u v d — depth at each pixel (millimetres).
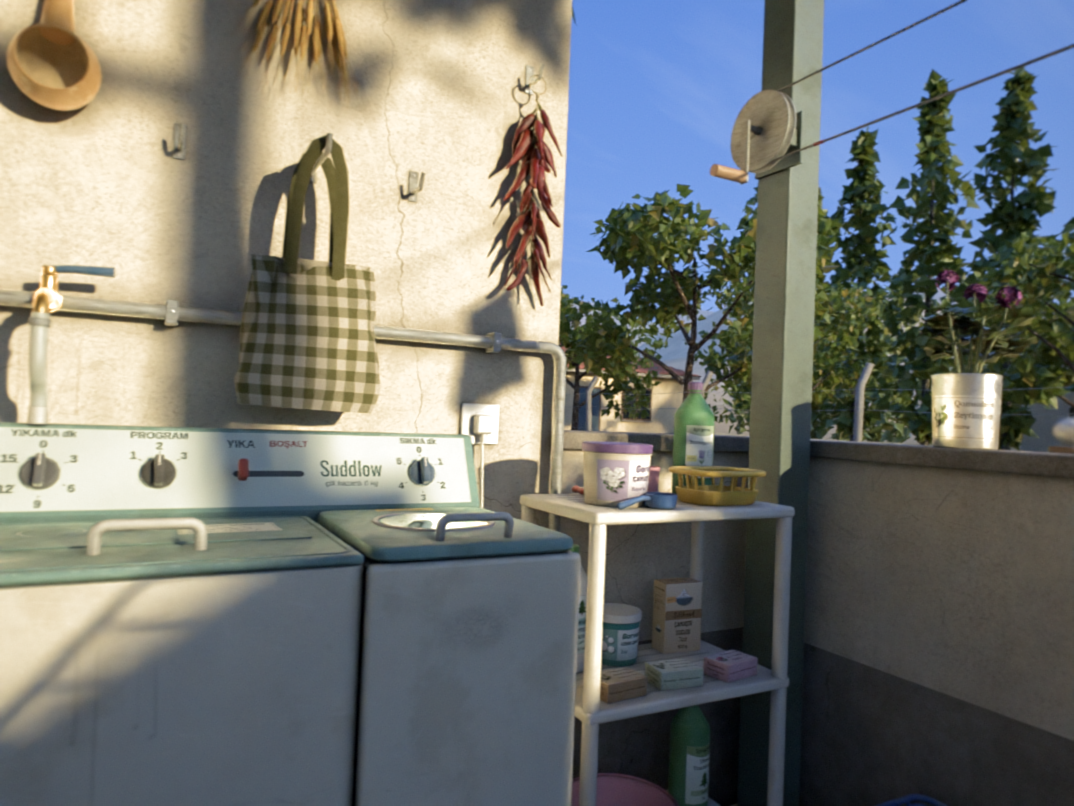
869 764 1602
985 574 1403
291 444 1227
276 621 836
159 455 1100
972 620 1420
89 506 1056
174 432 1150
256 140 1325
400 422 1453
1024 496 1347
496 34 1553
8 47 1099
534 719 995
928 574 1503
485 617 960
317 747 858
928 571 1503
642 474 1352
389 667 899
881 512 1604
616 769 1698
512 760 979
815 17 1727
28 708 725
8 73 1151
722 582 1852
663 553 1763
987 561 1400
